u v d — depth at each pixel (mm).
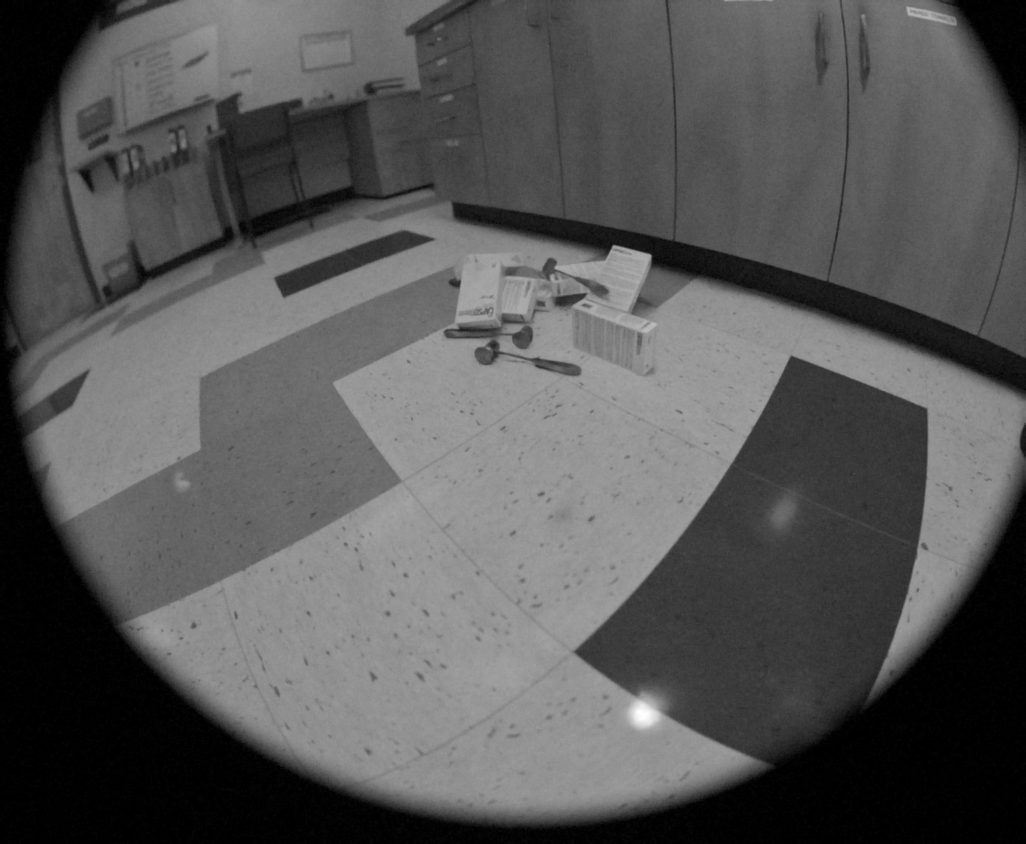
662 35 662
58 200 1083
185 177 1682
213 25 1546
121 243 1617
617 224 990
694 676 205
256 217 2381
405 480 458
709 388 561
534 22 876
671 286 892
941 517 233
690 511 377
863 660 144
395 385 646
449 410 580
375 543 370
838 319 677
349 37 2349
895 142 415
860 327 636
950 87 276
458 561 352
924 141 367
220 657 188
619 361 636
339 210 2390
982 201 305
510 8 905
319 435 536
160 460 447
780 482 381
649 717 177
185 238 1801
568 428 526
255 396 628
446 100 1302
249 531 360
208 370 719
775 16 472
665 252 997
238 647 209
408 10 2132
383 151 2303
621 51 752
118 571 221
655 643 247
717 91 643
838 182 537
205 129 1868
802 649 191
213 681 155
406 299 963
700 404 533
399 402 604
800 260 659
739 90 608
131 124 1400
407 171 2473
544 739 170
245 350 795
